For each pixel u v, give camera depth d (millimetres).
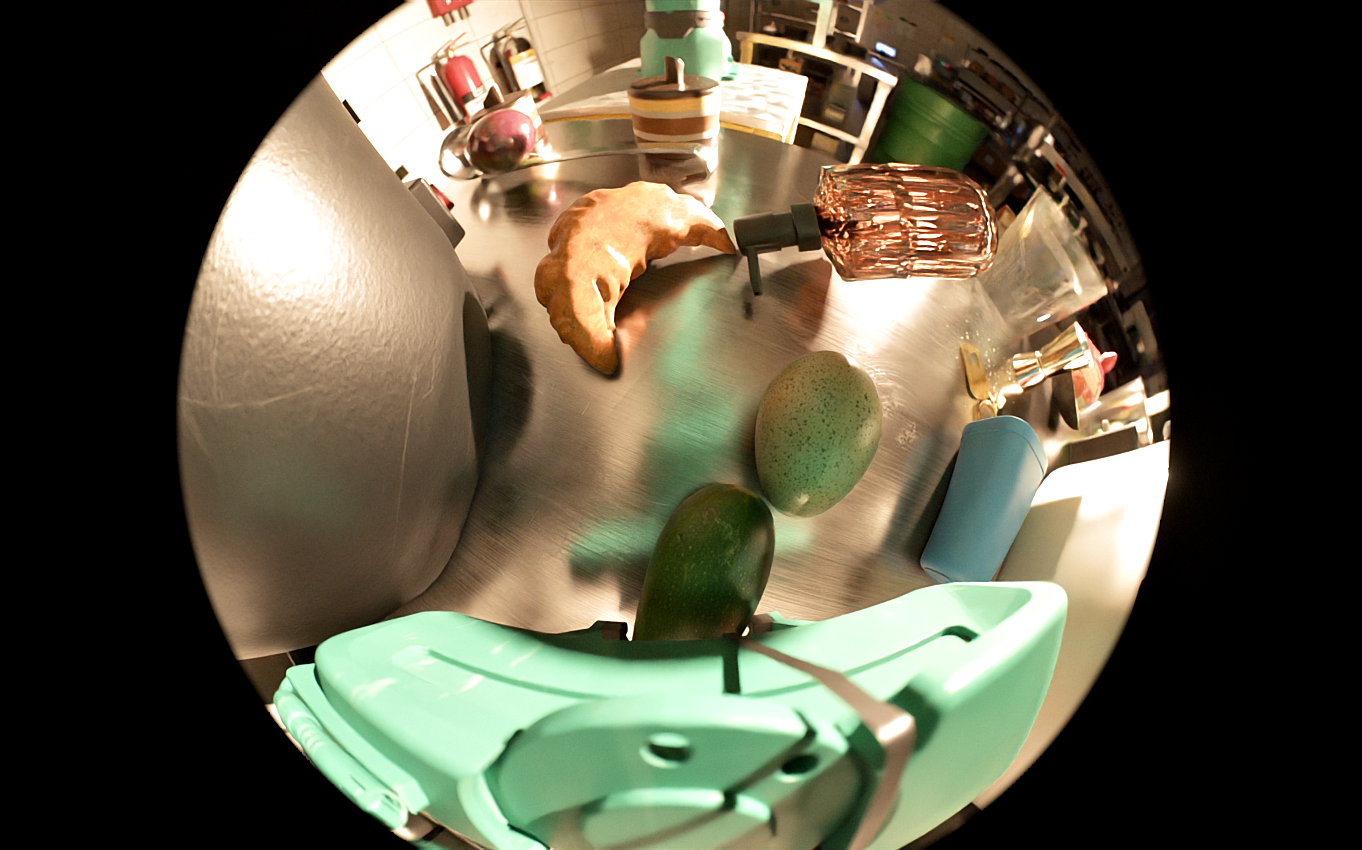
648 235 146
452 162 205
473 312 147
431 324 101
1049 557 70
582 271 135
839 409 100
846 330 170
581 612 143
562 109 257
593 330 146
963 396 156
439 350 107
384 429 78
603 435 163
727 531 101
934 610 54
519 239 203
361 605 68
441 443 112
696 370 169
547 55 636
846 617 73
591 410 167
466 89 445
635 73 292
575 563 149
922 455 150
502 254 200
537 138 247
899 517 143
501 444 165
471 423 141
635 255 149
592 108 254
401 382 85
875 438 103
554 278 132
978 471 111
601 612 142
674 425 163
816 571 141
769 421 119
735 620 96
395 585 89
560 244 130
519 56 471
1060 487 91
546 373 173
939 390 158
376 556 75
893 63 879
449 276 117
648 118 174
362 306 61
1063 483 90
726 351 170
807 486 107
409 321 87
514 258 198
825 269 181
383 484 78
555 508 156
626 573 147
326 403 50
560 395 170
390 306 75
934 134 645
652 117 172
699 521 105
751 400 163
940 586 66
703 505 109
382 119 297
